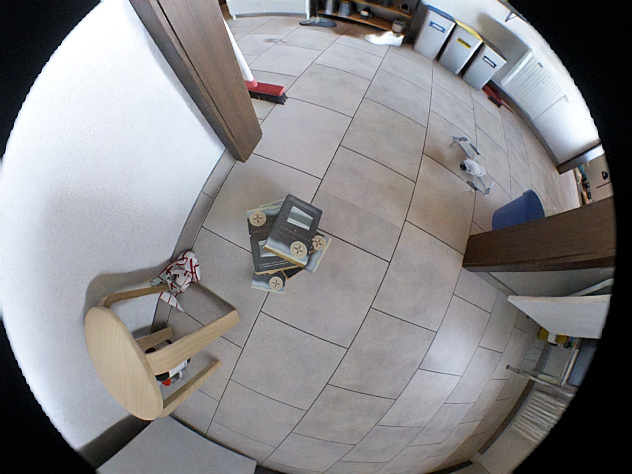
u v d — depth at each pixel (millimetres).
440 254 669
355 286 665
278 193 709
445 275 659
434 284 656
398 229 685
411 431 559
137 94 216
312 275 673
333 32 861
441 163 716
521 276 401
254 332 652
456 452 470
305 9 785
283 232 510
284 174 717
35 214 86
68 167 142
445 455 481
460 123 747
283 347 644
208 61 279
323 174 714
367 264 673
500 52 367
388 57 815
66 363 138
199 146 507
